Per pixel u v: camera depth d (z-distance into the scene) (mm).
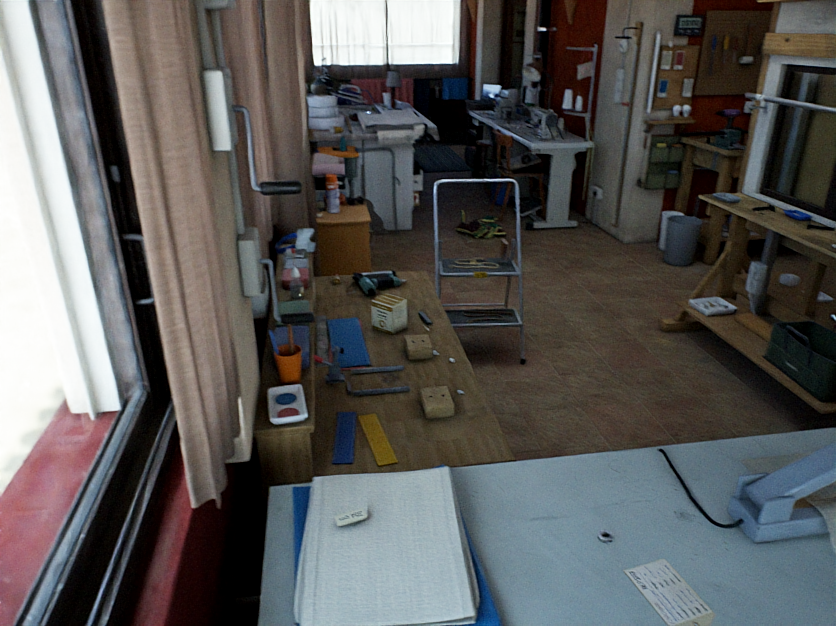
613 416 2988
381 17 9663
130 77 599
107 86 882
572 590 987
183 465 958
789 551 1057
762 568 1024
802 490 1050
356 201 4517
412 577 946
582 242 5405
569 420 2960
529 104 6599
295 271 1838
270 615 947
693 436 2839
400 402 1596
